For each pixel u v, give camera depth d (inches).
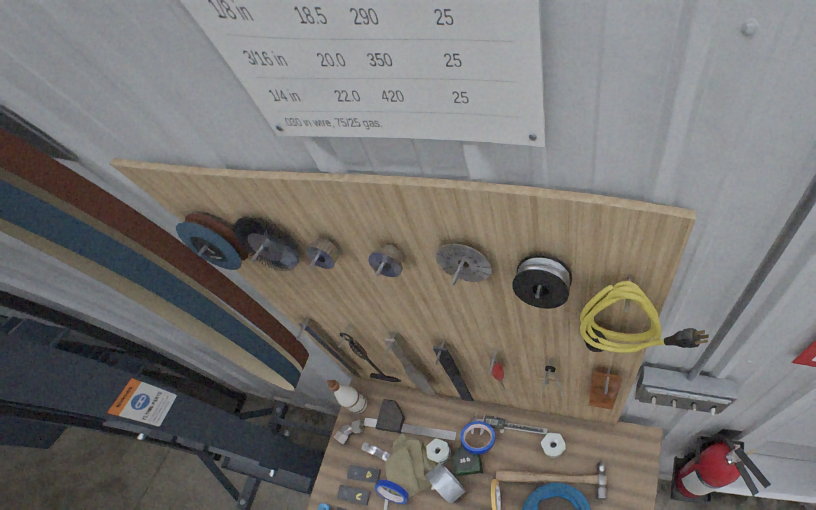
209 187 21.04
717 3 11.05
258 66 14.99
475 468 44.83
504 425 48.26
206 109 18.23
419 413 48.92
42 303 54.89
